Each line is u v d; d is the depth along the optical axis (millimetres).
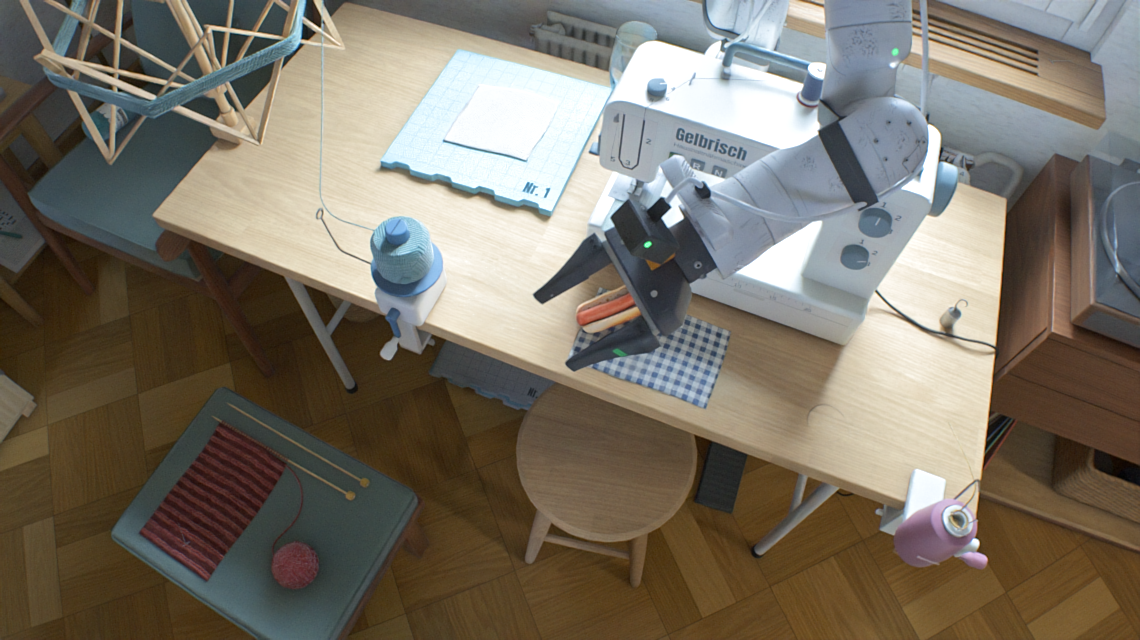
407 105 1245
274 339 1838
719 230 536
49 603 1472
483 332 1012
